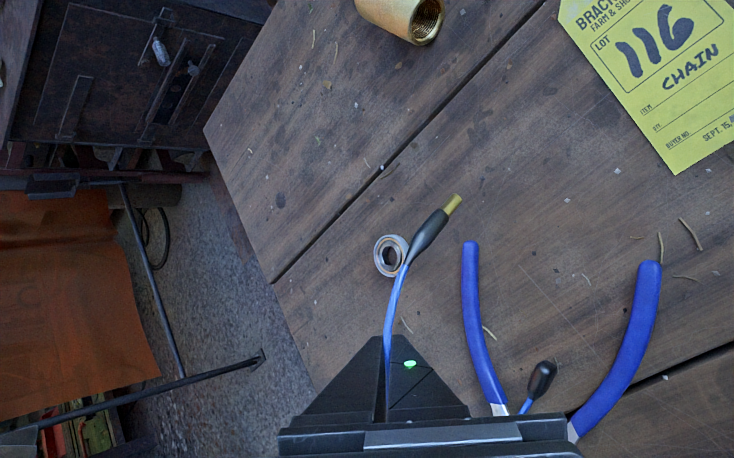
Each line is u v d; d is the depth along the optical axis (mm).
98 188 2093
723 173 235
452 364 343
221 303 2153
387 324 219
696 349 245
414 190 361
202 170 2228
